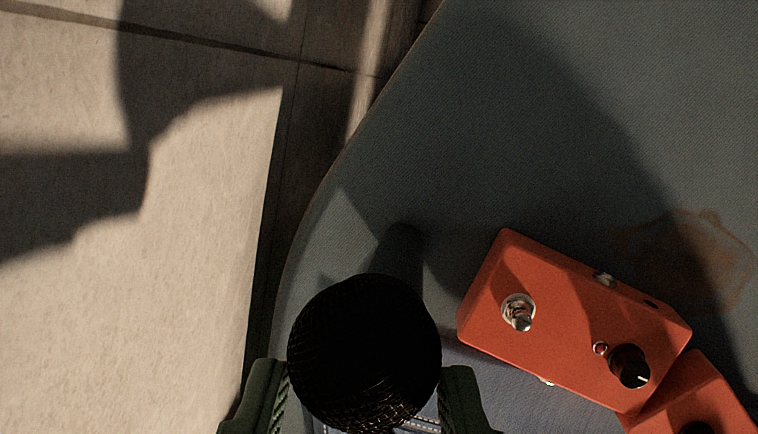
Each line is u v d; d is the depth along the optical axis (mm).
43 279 137
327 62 402
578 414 308
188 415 266
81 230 150
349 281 172
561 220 287
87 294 159
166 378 230
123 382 192
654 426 266
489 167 287
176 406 248
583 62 267
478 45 274
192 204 223
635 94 267
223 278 280
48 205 134
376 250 241
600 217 284
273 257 370
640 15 258
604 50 264
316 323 158
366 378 147
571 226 287
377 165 297
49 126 128
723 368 291
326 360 151
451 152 289
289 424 344
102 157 153
